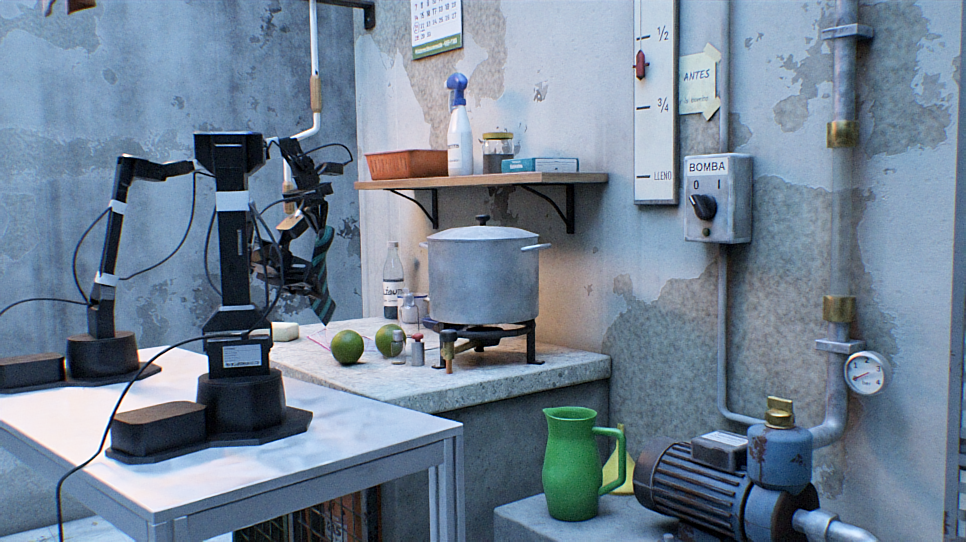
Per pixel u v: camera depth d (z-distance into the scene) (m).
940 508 1.262
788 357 1.454
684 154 1.605
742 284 1.520
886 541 1.334
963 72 0.902
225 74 3.399
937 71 1.220
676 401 1.666
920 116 1.244
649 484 1.392
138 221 3.229
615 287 1.780
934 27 1.219
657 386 1.704
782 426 1.233
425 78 2.313
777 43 1.427
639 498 1.423
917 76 1.243
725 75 1.494
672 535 1.370
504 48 2.024
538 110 1.940
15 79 2.945
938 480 1.261
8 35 2.924
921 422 1.275
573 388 1.748
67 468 1.119
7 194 2.953
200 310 3.399
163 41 3.243
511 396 1.634
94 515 3.200
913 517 1.296
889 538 1.330
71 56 3.049
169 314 3.324
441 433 1.228
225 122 3.411
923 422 1.273
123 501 0.981
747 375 1.525
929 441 1.268
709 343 1.590
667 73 1.603
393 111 2.464
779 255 1.454
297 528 1.830
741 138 1.499
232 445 1.159
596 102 1.786
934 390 1.256
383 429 1.234
